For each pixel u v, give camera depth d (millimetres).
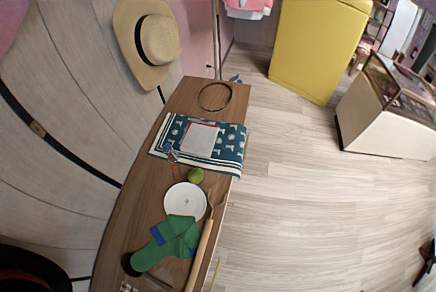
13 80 117
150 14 455
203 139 675
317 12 1066
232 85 919
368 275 466
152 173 591
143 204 506
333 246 767
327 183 1122
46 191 204
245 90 891
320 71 1418
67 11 204
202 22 1125
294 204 1046
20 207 108
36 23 135
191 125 725
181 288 310
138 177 576
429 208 555
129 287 275
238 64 2191
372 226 773
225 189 557
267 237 902
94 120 388
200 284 326
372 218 822
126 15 392
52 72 220
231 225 975
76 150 323
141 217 473
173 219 453
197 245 412
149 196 529
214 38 1000
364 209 901
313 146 1363
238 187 1162
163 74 677
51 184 225
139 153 647
